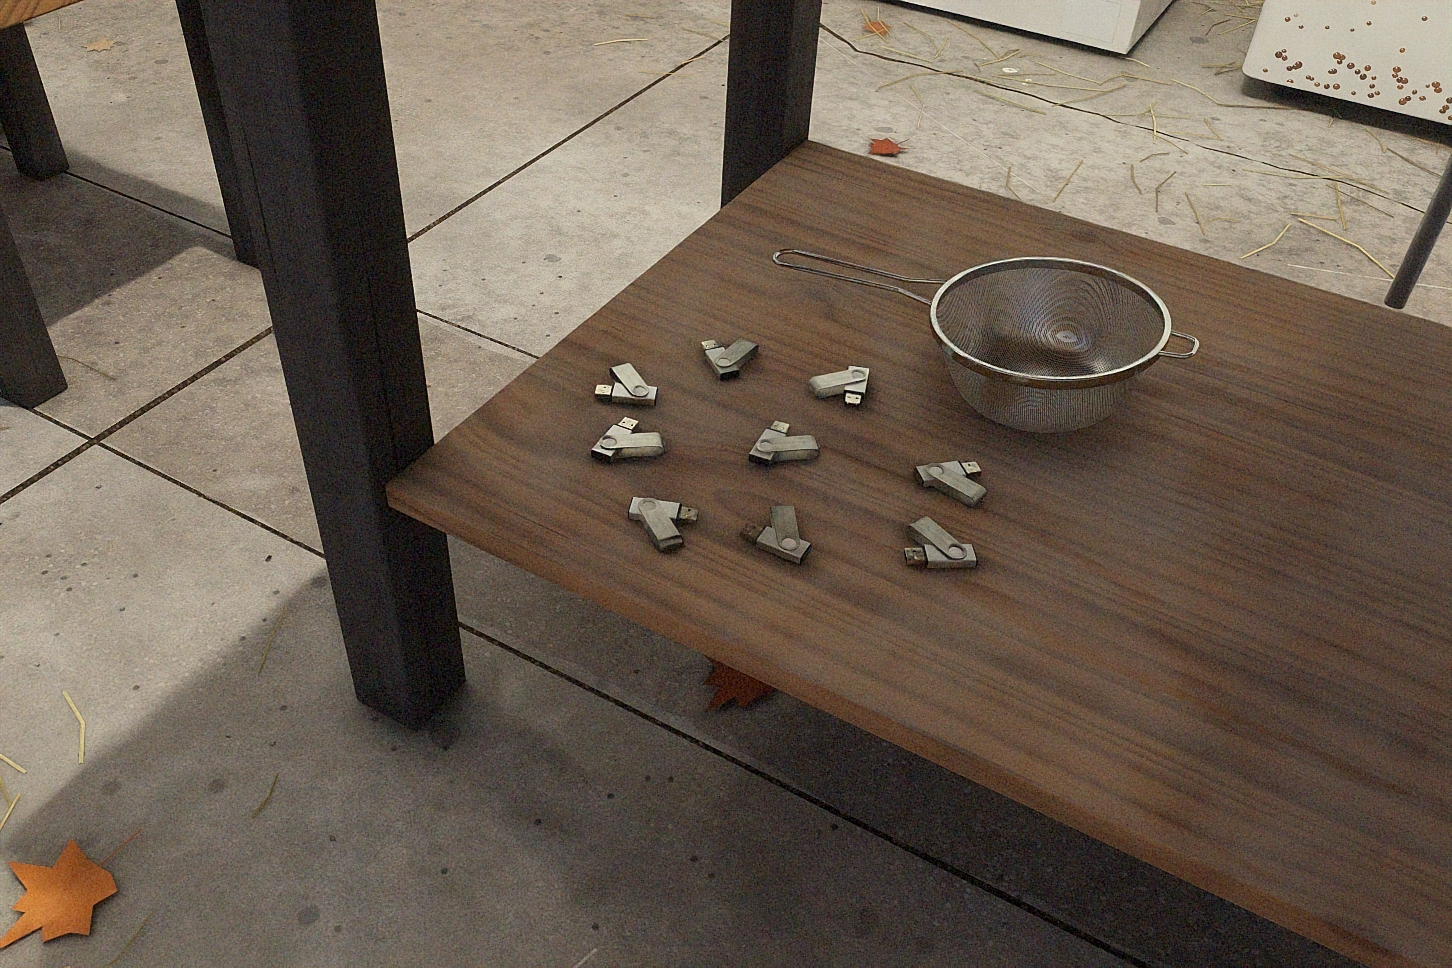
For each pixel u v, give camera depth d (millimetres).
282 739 1065
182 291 1578
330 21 695
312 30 686
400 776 1041
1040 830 1030
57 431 1358
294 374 857
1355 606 846
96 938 923
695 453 939
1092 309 1115
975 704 768
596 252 1689
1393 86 2032
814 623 813
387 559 938
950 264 1163
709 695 1124
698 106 2052
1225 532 897
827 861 998
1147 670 795
